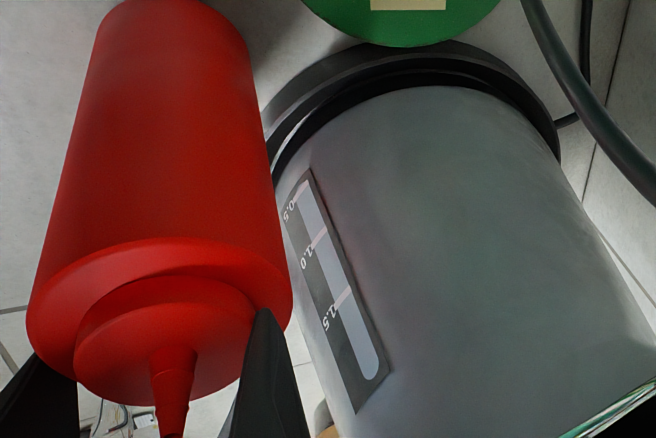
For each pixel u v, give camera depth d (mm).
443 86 276
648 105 331
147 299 125
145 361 132
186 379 129
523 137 271
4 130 236
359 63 263
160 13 215
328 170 244
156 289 128
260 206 160
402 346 189
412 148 239
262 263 143
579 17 324
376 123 251
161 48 194
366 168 236
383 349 192
